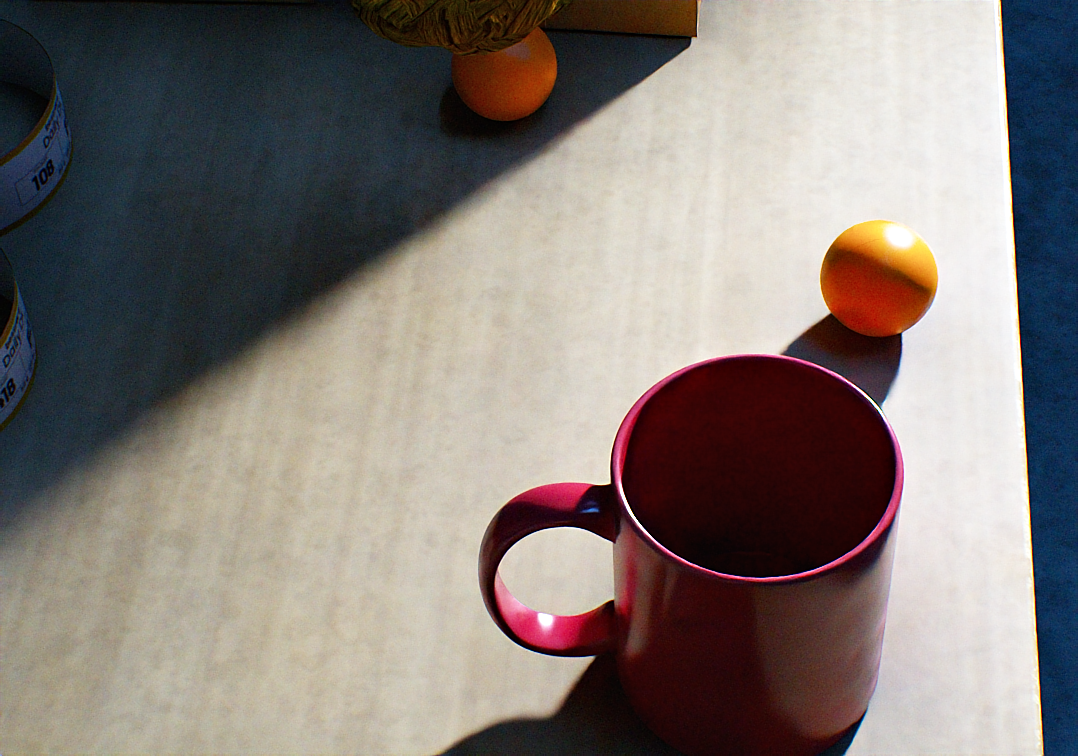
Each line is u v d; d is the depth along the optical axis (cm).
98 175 83.8
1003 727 66.7
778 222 80.7
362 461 74.4
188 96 86.4
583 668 68.7
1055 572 171.2
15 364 75.5
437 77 86.5
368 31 88.4
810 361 76.3
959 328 77.0
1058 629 167.8
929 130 83.4
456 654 69.2
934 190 81.4
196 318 78.9
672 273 79.3
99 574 71.8
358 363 77.2
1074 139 201.7
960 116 83.8
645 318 77.9
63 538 72.8
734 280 78.9
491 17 65.9
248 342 78.0
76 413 76.2
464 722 67.6
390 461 74.3
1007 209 80.6
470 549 71.8
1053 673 165.4
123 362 77.7
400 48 87.7
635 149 83.4
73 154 84.6
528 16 66.2
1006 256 79.1
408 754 67.0
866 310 74.5
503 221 81.3
